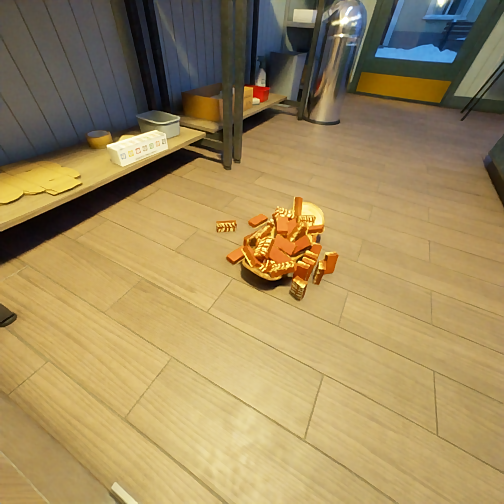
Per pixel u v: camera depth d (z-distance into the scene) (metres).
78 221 0.948
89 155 1.016
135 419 0.500
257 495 0.433
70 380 0.545
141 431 0.486
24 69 0.891
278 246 0.831
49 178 0.844
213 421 0.506
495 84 2.619
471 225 1.099
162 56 1.267
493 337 0.693
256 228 0.984
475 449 0.505
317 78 1.915
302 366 0.600
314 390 0.561
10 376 0.545
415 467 0.476
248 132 1.819
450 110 2.753
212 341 0.632
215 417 0.511
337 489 0.446
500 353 0.662
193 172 1.300
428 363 0.625
